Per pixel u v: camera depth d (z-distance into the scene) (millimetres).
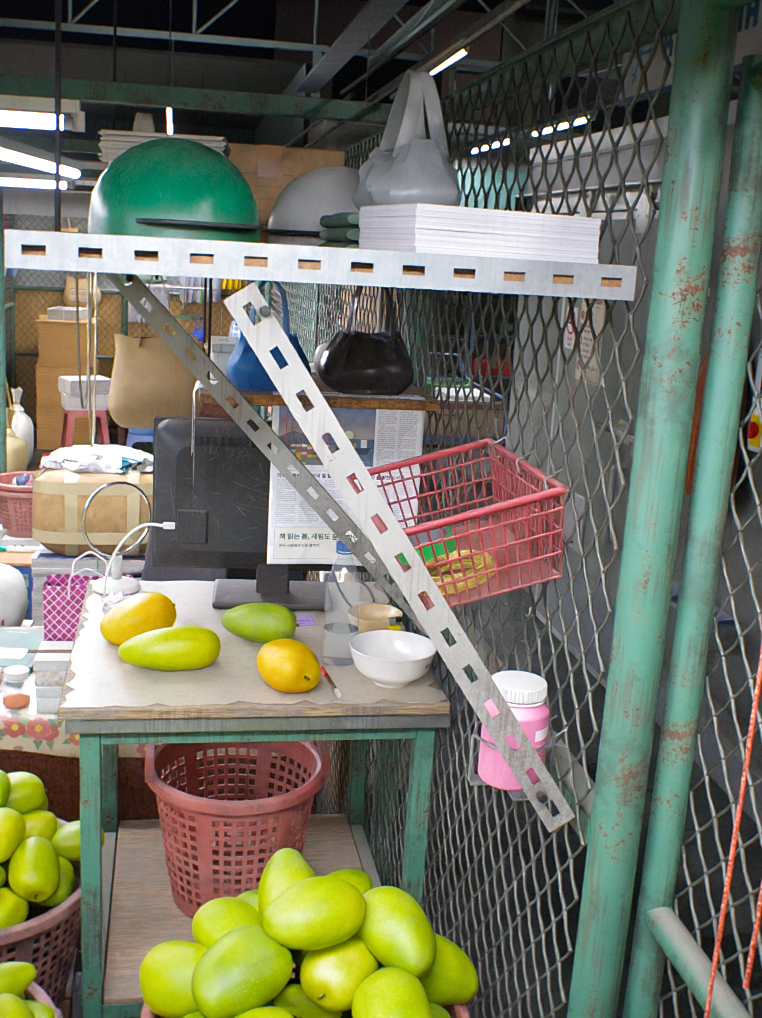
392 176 1504
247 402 1835
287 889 1503
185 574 3766
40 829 2088
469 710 4633
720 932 969
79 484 4317
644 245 4596
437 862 3459
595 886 1324
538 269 1165
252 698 1862
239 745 2391
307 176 1874
